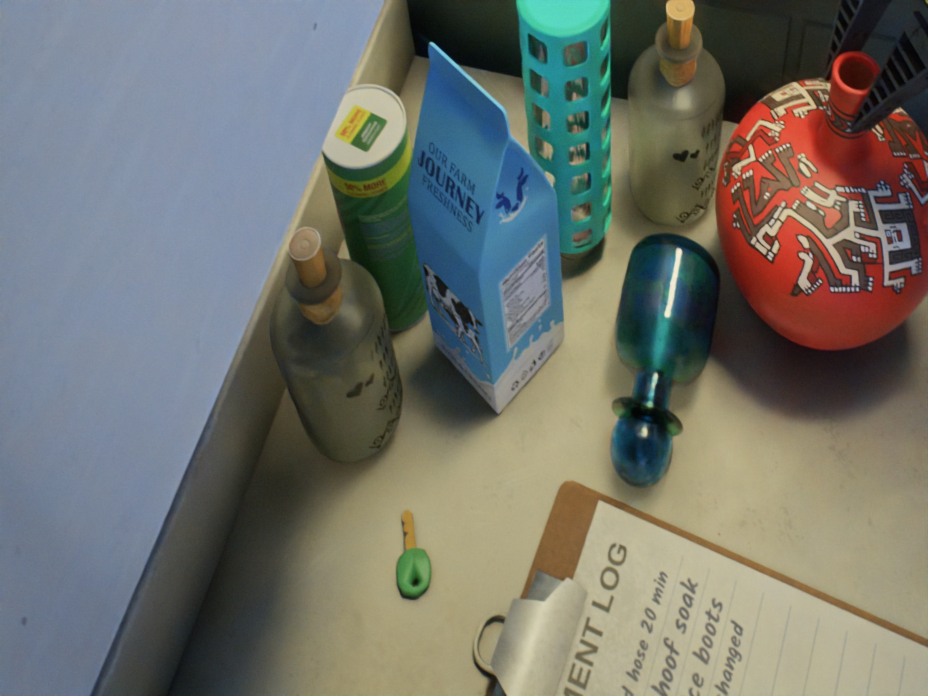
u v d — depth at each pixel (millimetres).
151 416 321
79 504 291
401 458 851
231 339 364
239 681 760
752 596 787
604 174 883
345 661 768
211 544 788
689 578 794
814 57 1007
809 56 1007
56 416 276
